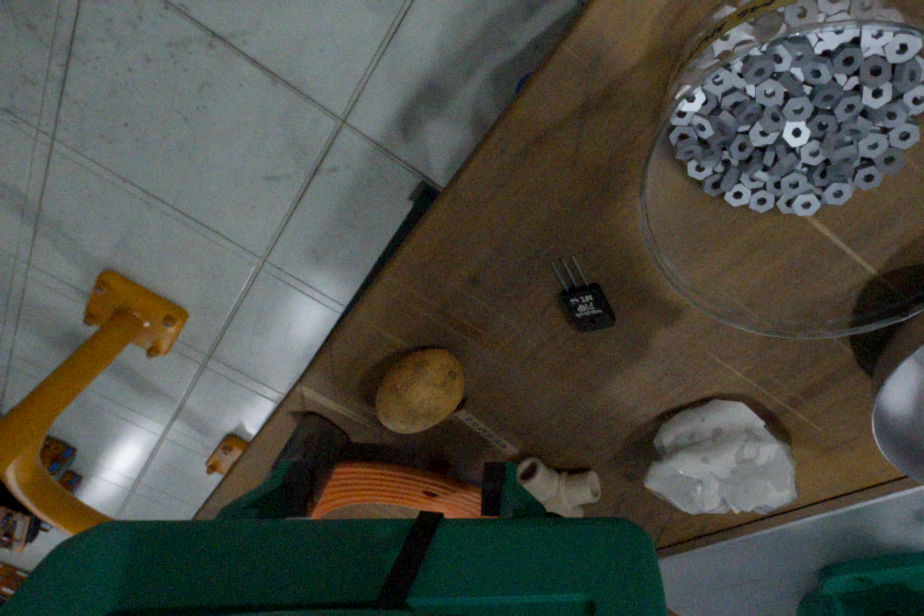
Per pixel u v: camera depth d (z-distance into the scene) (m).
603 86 0.246
